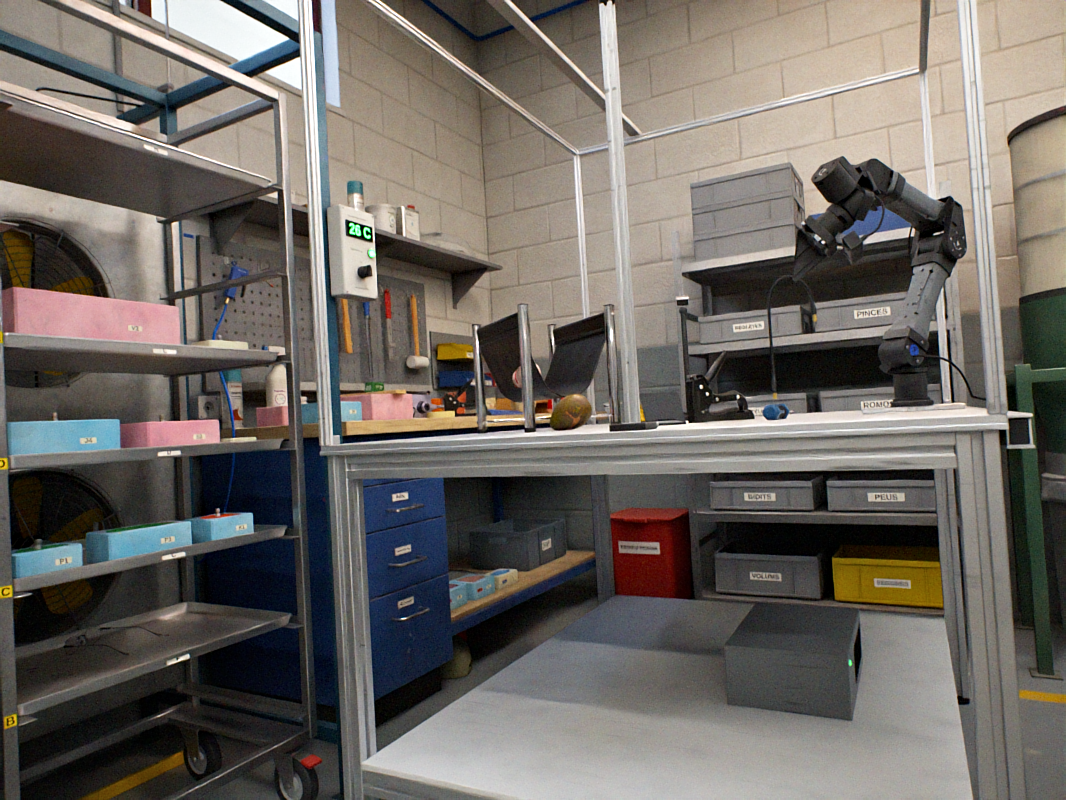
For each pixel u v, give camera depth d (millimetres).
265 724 1782
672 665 1835
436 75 3681
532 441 1212
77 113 1765
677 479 3468
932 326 2544
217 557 2293
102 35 2188
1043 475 2449
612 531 3185
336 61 3071
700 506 3413
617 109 1169
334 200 2995
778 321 2856
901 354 1484
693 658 1878
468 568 3266
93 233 1890
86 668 1467
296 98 2849
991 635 924
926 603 2604
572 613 3265
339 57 3075
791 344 2780
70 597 1825
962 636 2058
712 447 1078
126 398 1938
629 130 2503
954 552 2067
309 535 2089
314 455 2078
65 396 1804
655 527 3085
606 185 3645
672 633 2102
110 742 1737
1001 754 919
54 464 1291
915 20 2959
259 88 1701
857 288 3071
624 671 1811
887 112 3011
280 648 2152
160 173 1603
